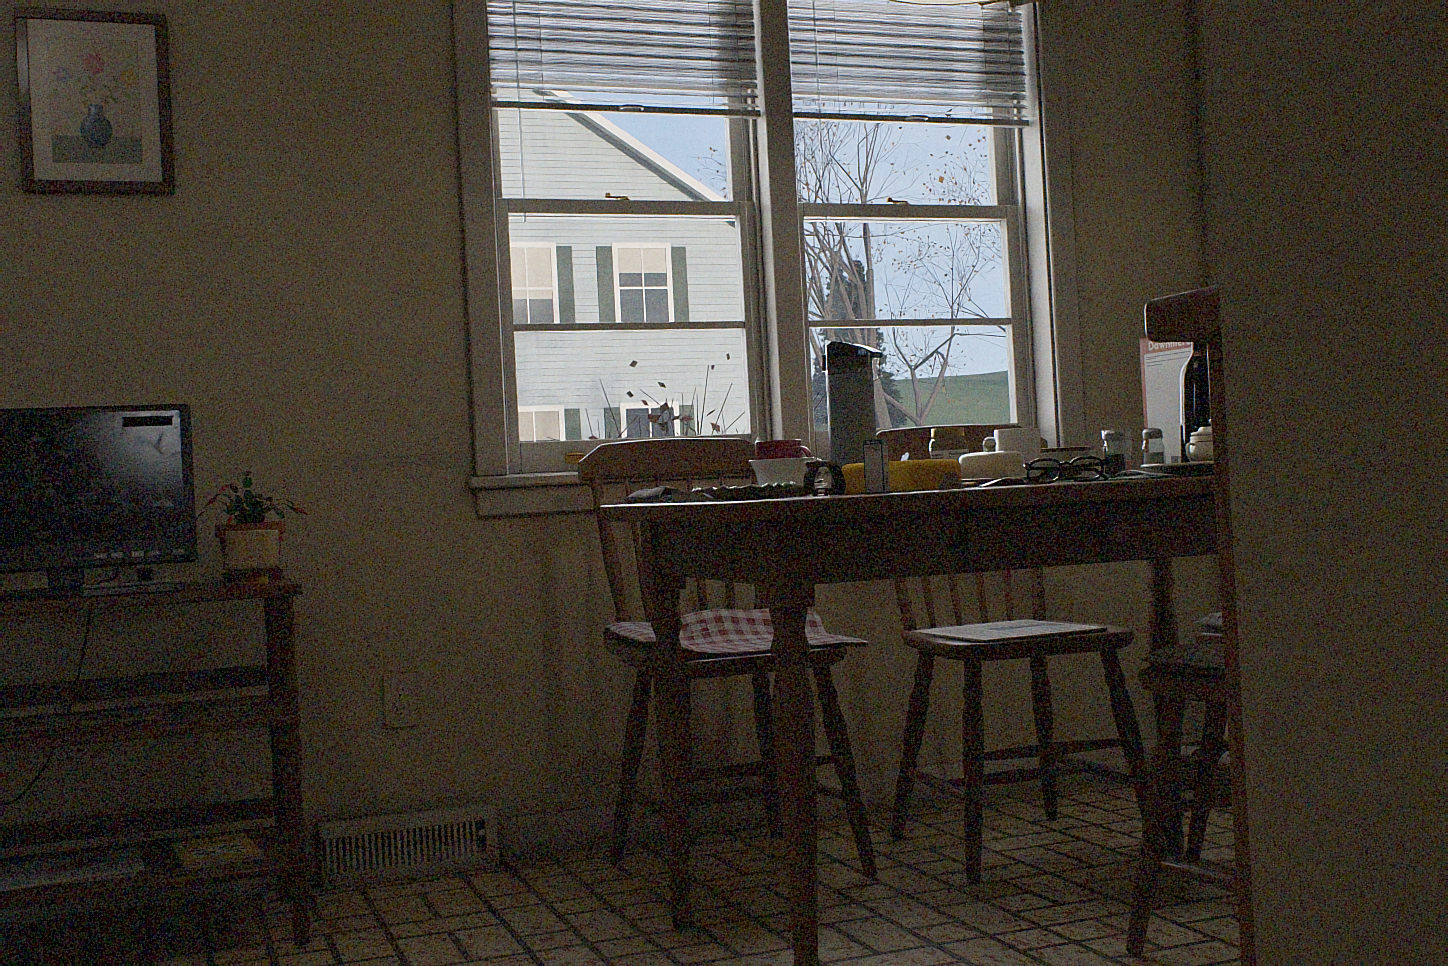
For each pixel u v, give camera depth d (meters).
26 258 3.094
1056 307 3.875
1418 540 0.292
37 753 3.076
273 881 3.209
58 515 2.807
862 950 2.596
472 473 3.385
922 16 3.828
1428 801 0.293
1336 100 0.307
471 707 3.370
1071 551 2.362
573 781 3.442
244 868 2.759
